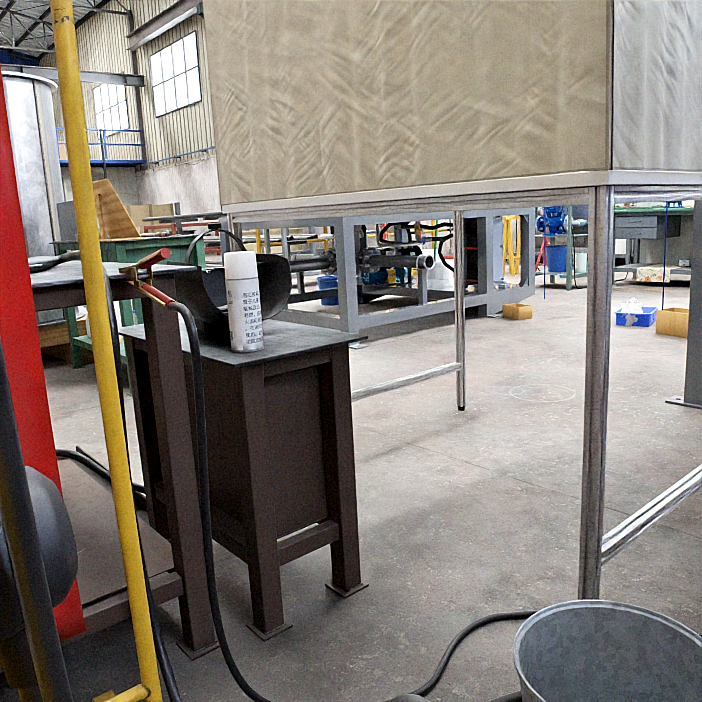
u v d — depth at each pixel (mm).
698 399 2594
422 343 4210
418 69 1245
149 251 3295
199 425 948
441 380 3265
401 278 6005
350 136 1438
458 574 1511
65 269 1279
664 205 6778
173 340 1157
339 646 1277
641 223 6356
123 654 1282
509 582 1465
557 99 1039
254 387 1224
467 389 3075
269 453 1267
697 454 2132
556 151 1058
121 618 1167
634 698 964
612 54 971
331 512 1442
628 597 1378
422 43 1224
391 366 3623
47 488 229
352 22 1364
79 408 3105
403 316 4480
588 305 1076
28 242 3863
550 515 1774
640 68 1004
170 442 1178
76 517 1513
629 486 1924
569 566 1515
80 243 745
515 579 1476
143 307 1153
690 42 1124
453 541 1666
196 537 1239
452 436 2446
